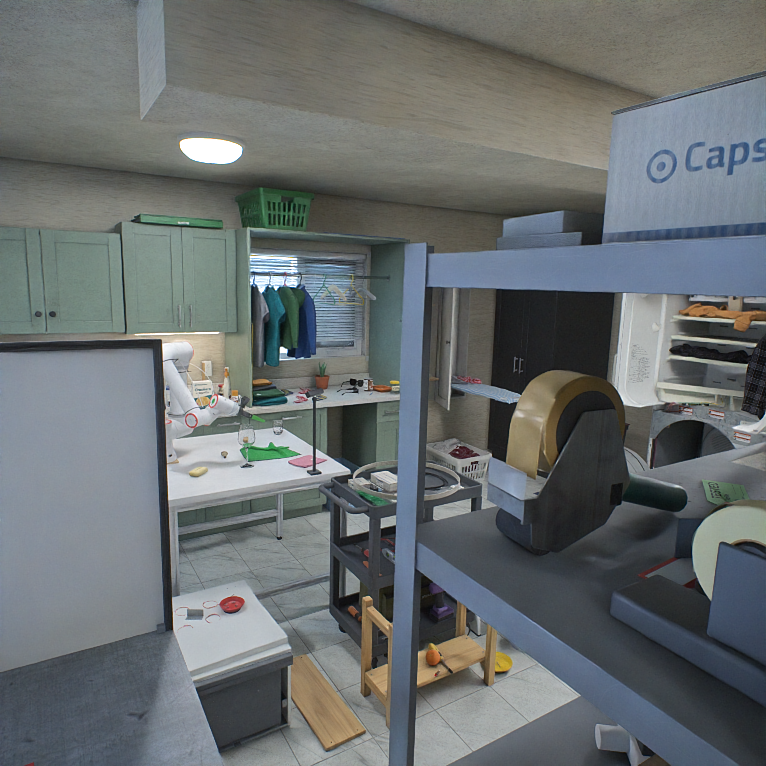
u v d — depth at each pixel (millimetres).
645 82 1956
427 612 2914
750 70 1826
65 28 1651
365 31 1482
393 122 1565
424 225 5173
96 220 3814
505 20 1529
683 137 394
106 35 1691
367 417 4649
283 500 4209
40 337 3751
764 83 351
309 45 1412
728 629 372
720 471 811
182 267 3841
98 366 1365
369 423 4627
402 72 1555
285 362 4676
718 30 1554
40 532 1357
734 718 341
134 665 1396
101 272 3546
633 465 3969
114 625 1479
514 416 560
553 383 541
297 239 4510
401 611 594
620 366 3959
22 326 3367
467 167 2053
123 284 3691
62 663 1396
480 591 486
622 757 704
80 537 1404
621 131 431
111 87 2155
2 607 1340
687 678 375
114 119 2592
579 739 730
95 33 1679
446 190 4285
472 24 1557
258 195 3828
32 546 1353
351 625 2715
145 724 1213
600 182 2272
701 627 394
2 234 3249
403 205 5026
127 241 3634
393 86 1548
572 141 1925
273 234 4088
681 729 335
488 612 478
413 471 558
